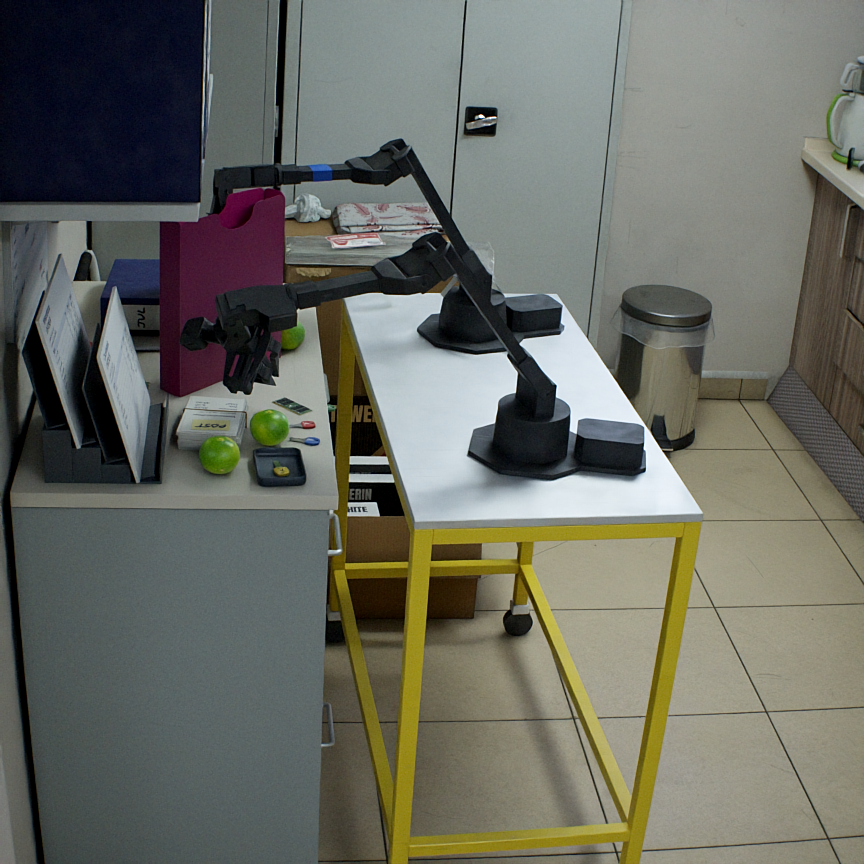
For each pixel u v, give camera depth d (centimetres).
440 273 232.8
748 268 483.6
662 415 457.8
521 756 321.8
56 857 253.5
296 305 230.2
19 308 240.3
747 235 478.4
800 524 425.4
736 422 486.5
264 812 253.2
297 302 230.4
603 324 487.0
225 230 250.7
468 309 296.5
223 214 258.5
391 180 279.9
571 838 268.2
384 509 377.0
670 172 466.5
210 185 345.9
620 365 460.4
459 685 344.7
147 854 255.0
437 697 339.9
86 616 232.6
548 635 329.7
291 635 237.9
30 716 239.9
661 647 253.4
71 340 232.3
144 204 207.4
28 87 199.2
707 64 452.0
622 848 274.7
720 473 452.0
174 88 201.7
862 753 327.4
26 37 196.1
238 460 230.8
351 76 397.5
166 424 242.2
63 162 204.5
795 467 459.0
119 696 239.8
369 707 300.4
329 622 354.6
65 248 305.3
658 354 449.5
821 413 468.0
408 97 401.7
